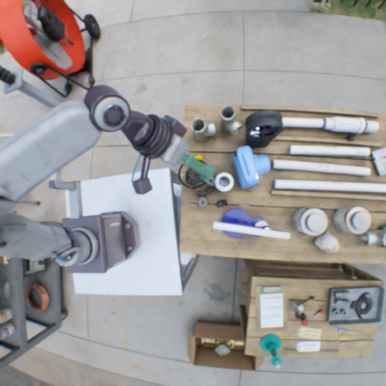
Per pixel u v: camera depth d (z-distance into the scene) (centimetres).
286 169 57.6
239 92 135.7
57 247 41.1
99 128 21.8
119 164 147.5
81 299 150.1
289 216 57.2
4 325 103.2
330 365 120.7
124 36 151.1
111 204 84.0
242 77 135.6
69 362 153.0
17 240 27.7
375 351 116.0
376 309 77.4
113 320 145.4
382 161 51.9
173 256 79.4
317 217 48.3
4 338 107.8
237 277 132.7
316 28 128.0
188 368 135.9
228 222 52.4
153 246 80.7
